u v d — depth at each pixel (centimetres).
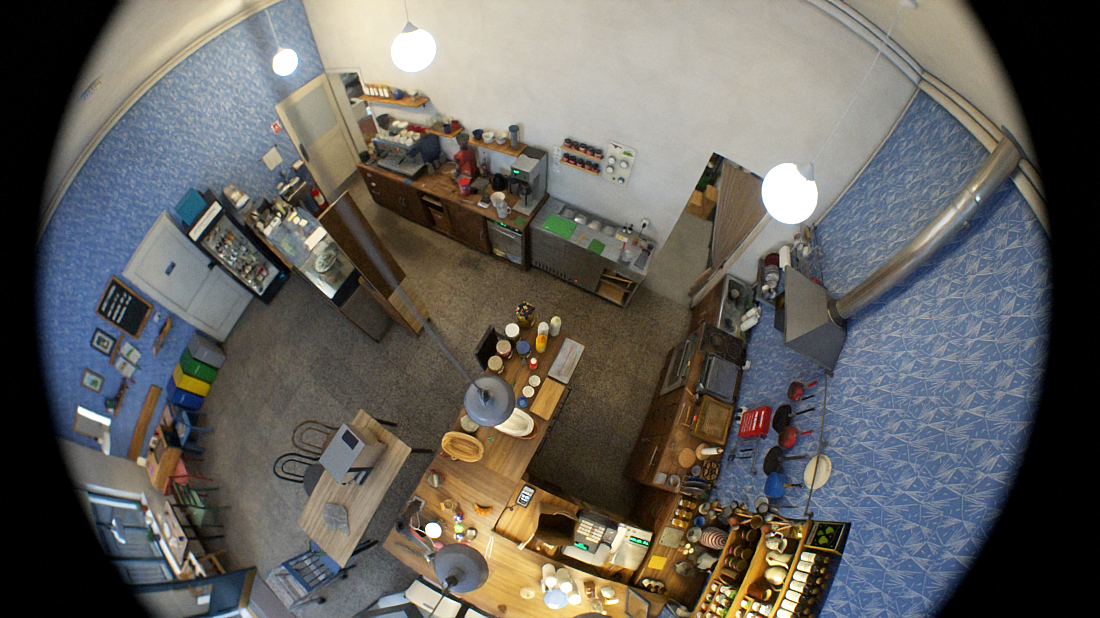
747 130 169.6
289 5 185.3
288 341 315.1
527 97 240.8
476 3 176.1
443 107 290.7
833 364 120.4
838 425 97.8
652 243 307.2
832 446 94.9
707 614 93.3
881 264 100.7
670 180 242.2
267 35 187.5
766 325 223.2
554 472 268.3
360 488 185.2
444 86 265.1
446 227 392.2
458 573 102.1
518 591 140.0
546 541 139.4
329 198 424.9
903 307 77.5
